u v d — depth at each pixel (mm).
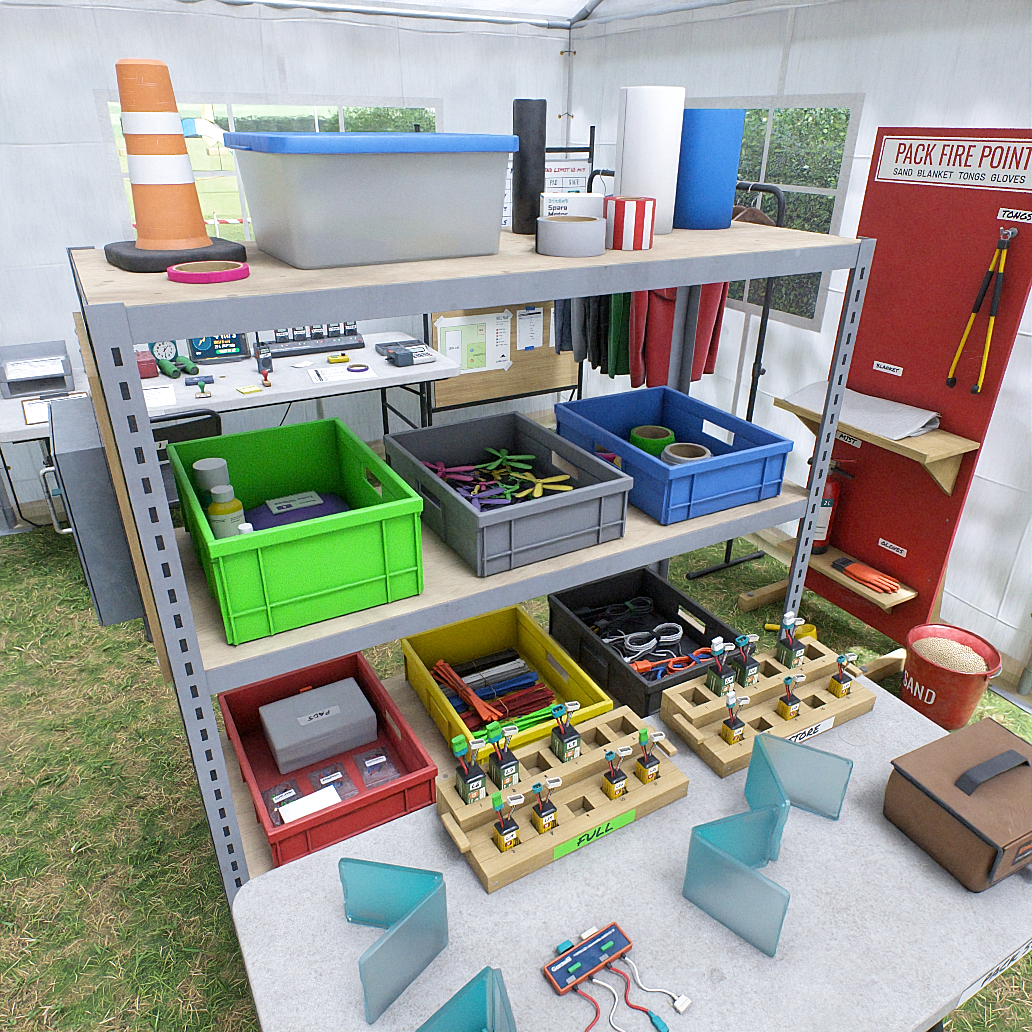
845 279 2891
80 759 2343
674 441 1726
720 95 3215
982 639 2520
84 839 2068
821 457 1504
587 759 1260
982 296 2248
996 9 2256
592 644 1747
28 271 3273
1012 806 1119
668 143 1314
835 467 2784
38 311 3348
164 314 841
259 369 3361
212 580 1161
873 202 2519
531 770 1283
